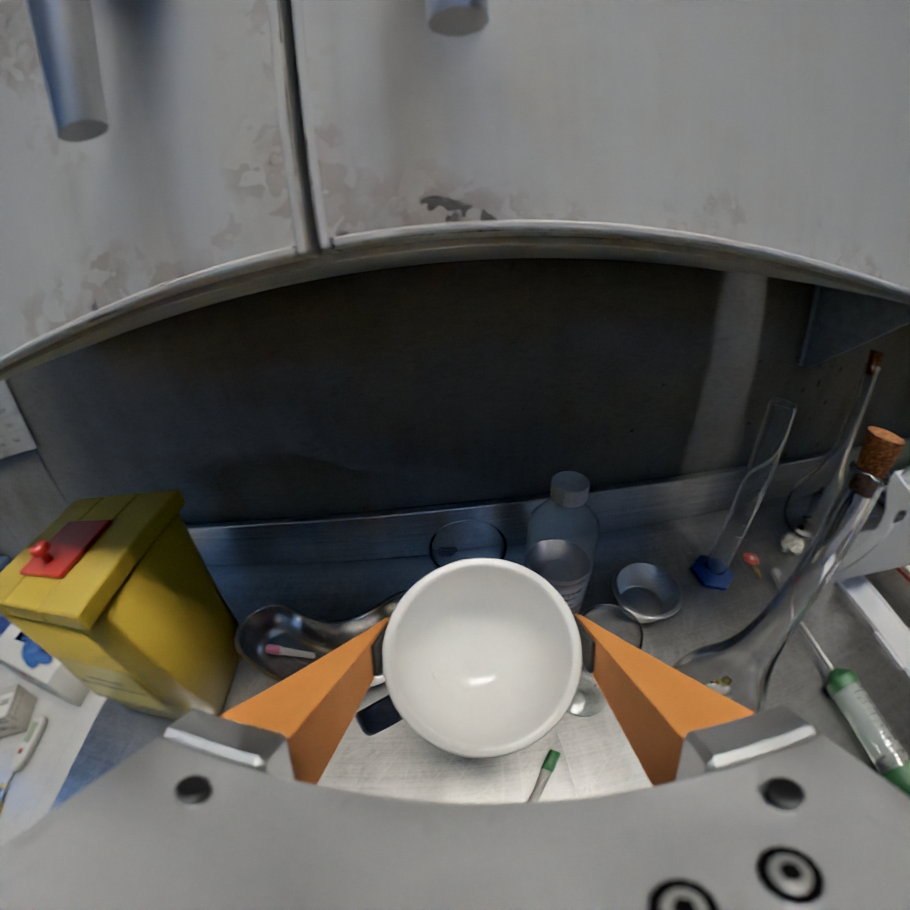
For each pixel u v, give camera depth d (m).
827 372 0.382
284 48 0.061
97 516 0.250
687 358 0.372
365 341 0.350
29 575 0.177
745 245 0.095
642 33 0.060
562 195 0.090
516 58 0.067
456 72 0.070
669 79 0.067
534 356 0.368
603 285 0.328
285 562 0.487
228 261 0.094
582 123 0.078
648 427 0.420
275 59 0.062
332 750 0.082
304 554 0.479
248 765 0.051
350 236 0.094
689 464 0.456
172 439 0.389
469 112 0.077
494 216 0.094
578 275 0.323
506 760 0.251
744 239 0.094
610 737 0.253
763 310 0.337
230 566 0.488
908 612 0.242
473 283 0.325
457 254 0.168
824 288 0.304
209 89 0.064
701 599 0.362
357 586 0.448
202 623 0.292
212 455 0.406
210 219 0.086
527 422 0.409
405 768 0.251
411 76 0.070
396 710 0.126
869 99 0.054
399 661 0.143
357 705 0.106
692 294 0.331
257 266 0.097
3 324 0.087
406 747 0.269
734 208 0.088
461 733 0.129
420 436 0.411
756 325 0.348
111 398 0.351
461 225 0.094
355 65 0.066
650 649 0.323
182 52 0.055
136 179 0.074
